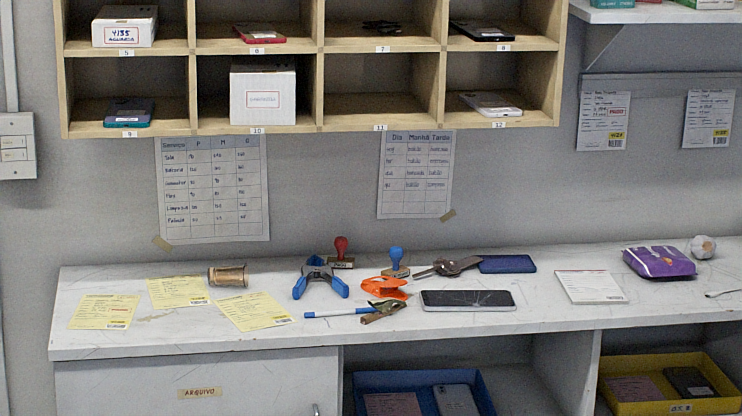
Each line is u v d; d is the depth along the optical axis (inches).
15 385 91.10
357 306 83.09
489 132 91.60
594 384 85.20
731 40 92.90
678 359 97.42
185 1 78.31
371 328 79.72
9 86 83.07
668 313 83.32
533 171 93.40
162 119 79.42
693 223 97.73
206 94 85.99
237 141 87.94
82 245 88.40
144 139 86.63
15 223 86.86
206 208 89.21
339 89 87.77
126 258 89.40
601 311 83.37
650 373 96.86
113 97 84.77
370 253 92.75
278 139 88.57
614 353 99.92
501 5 87.98
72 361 76.19
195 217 89.31
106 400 77.56
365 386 93.17
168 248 89.70
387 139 90.12
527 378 95.76
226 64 85.54
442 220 93.24
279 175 89.52
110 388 77.33
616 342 99.59
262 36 78.05
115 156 86.63
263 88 77.87
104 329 78.38
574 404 88.23
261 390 79.47
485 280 88.19
